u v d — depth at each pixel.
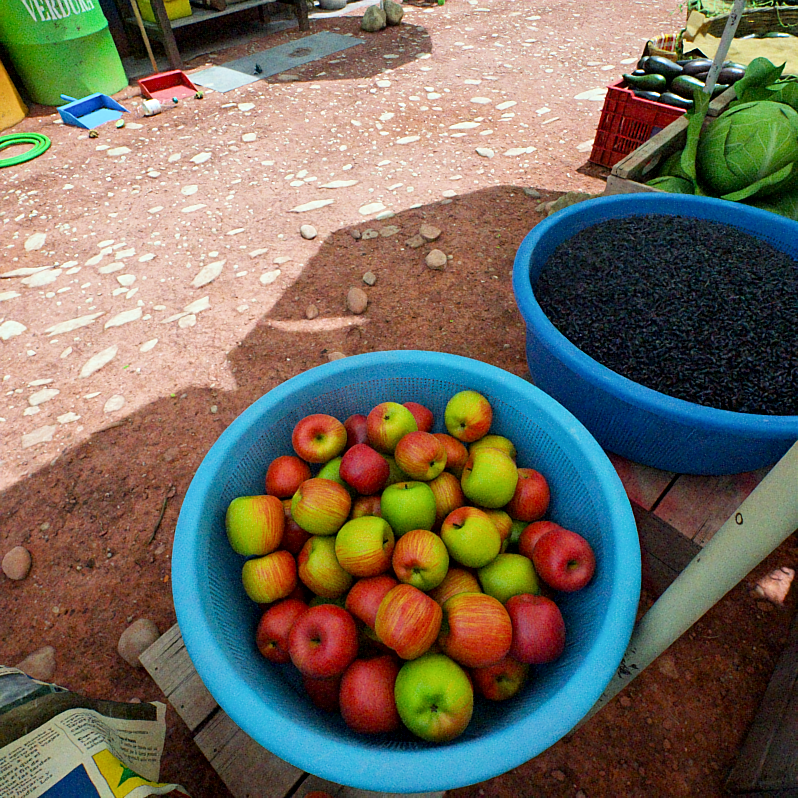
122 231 1.886
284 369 1.390
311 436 0.732
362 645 0.652
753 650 0.896
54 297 1.639
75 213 1.993
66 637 0.948
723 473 0.855
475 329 1.474
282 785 0.616
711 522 0.822
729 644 0.904
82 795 0.398
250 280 1.664
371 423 0.719
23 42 2.526
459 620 0.544
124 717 0.516
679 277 0.913
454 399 0.760
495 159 2.192
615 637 0.510
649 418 0.779
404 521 0.642
